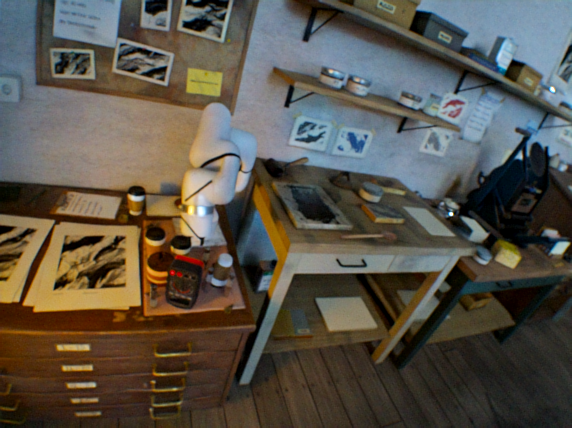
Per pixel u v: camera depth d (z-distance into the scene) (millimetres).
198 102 1223
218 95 1230
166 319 866
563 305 2372
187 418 1199
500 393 1707
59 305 790
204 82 1187
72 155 1199
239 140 908
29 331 704
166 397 1052
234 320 931
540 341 2232
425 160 1768
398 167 1738
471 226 1569
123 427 1094
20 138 1098
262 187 1199
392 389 1575
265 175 1281
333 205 1176
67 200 1156
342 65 1320
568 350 2215
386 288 1964
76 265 919
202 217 736
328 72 1120
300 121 1409
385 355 1666
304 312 1577
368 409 1445
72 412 961
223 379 1082
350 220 1156
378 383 1587
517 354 2041
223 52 1147
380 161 1676
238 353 1017
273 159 1335
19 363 765
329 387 1497
